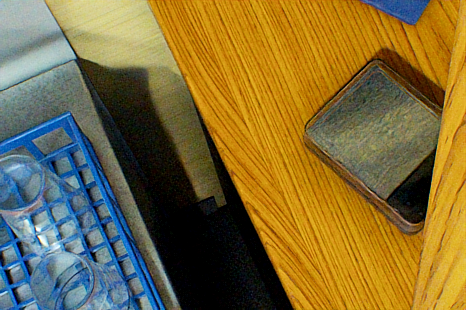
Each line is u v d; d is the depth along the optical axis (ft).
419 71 3.058
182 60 3.135
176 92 4.563
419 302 0.865
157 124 4.818
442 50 3.075
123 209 3.570
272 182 2.977
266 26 3.151
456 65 0.480
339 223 2.919
